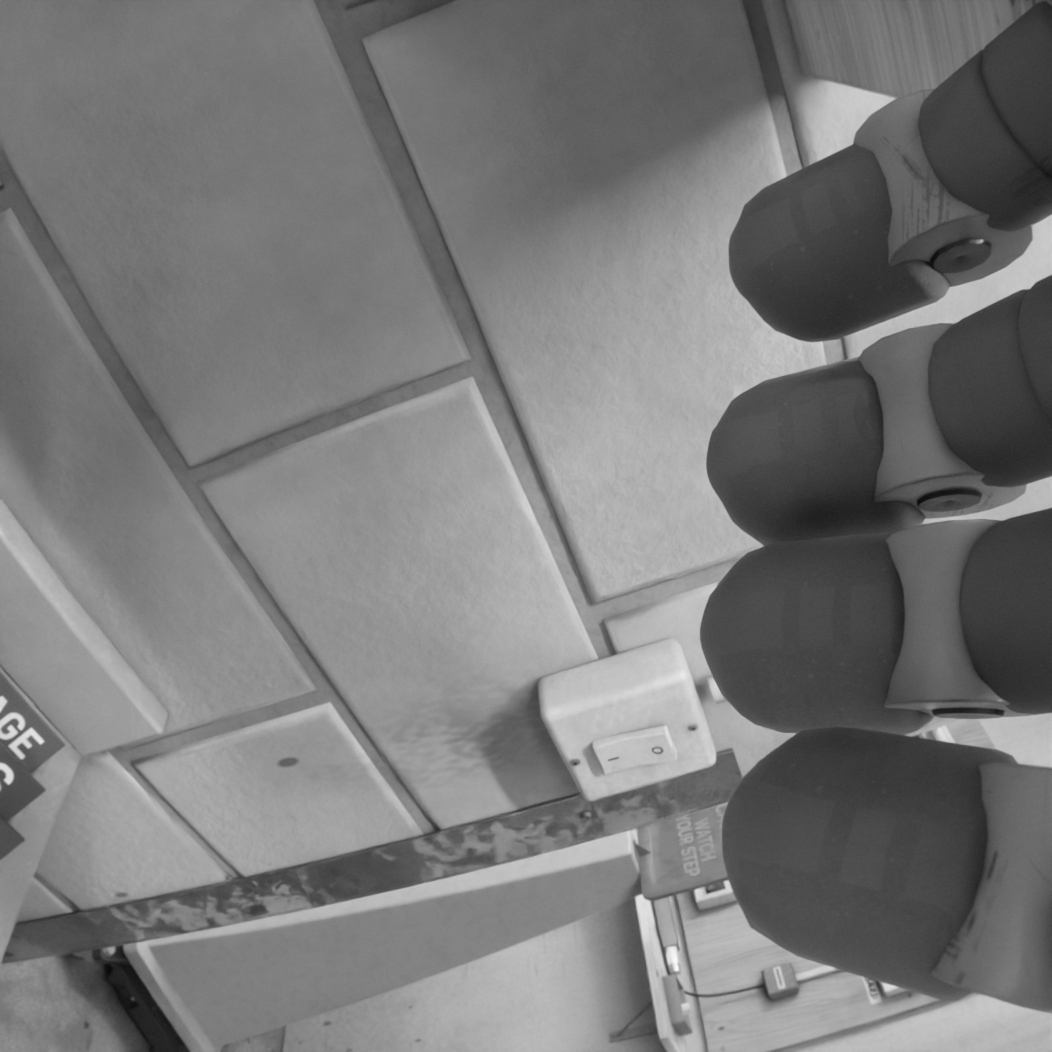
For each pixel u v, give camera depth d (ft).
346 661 1.514
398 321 1.176
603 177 1.082
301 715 1.588
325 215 1.086
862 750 0.201
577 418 1.277
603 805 1.755
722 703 1.628
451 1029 6.097
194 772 1.655
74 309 1.140
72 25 0.916
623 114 1.037
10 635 1.355
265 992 4.816
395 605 1.451
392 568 1.409
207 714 1.573
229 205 1.067
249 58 0.966
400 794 1.741
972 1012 4.880
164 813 1.739
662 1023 4.981
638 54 0.995
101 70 0.952
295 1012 4.855
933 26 0.637
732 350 1.230
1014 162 0.245
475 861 1.839
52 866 1.829
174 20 0.929
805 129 1.059
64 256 1.084
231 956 4.752
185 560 1.376
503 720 1.619
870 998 5.175
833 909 0.185
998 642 0.218
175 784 1.673
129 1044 4.827
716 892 6.105
